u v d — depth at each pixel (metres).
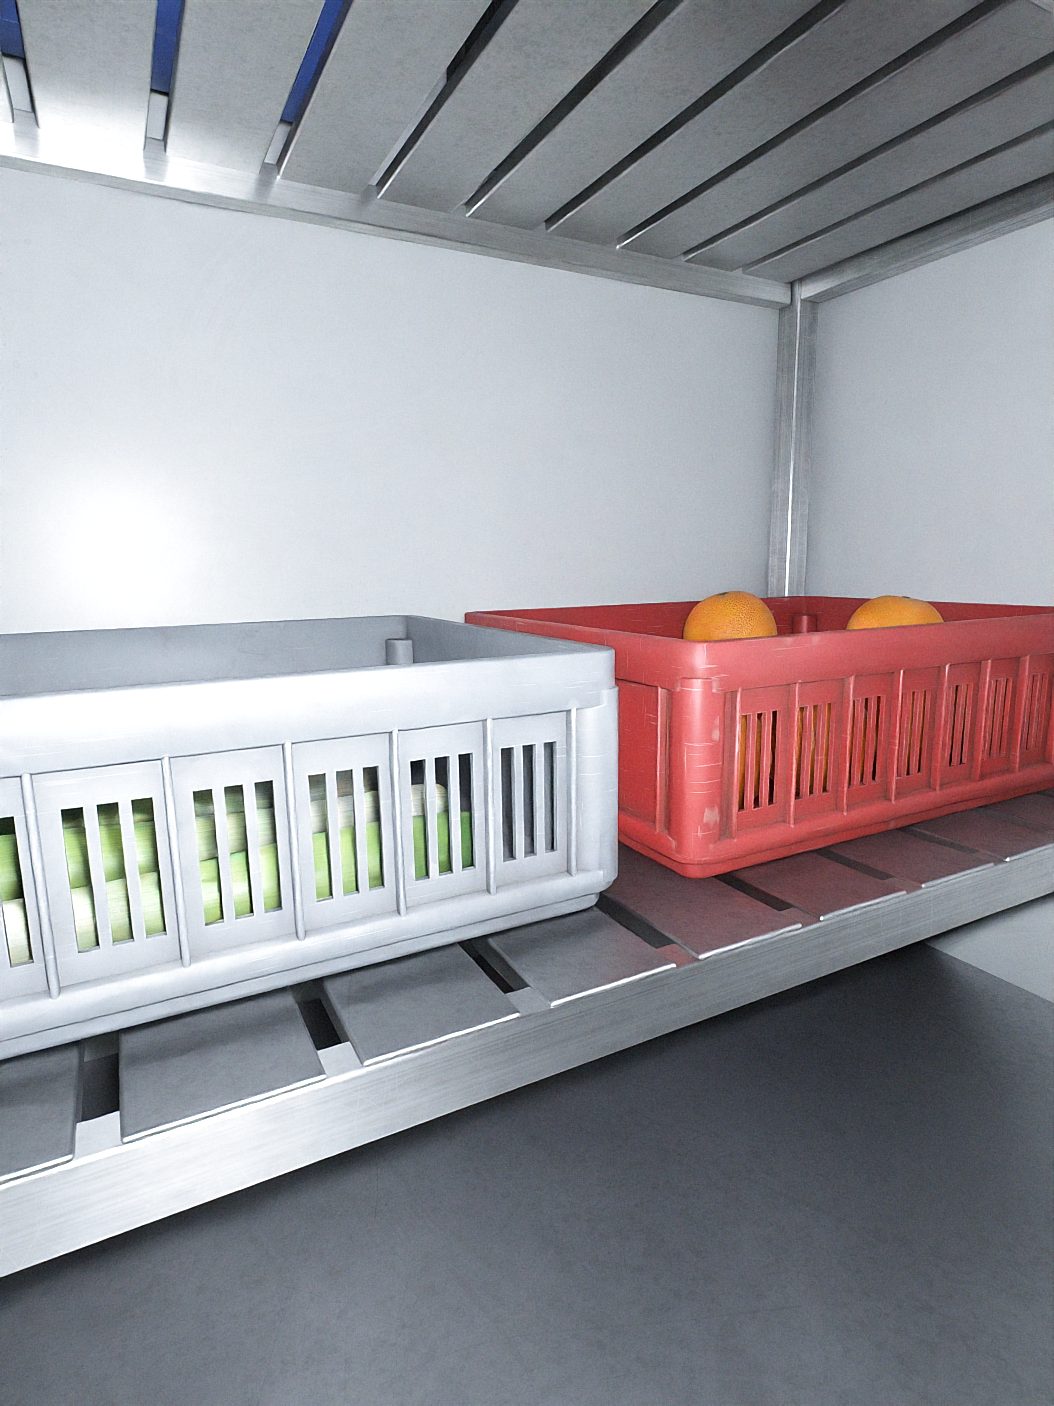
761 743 0.427
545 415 0.728
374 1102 0.274
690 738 0.396
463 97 0.476
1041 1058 0.611
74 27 0.409
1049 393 0.642
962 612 0.664
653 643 0.412
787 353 0.827
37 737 0.257
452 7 0.398
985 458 0.693
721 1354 0.388
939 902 0.417
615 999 0.320
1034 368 0.650
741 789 0.455
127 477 0.577
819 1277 0.428
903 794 0.486
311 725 0.299
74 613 0.574
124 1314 0.413
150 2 0.392
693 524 0.829
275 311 0.607
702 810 0.402
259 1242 0.455
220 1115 0.250
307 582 0.649
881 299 0.768
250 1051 0.278
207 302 0.584
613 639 0.445
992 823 0.501
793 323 0.816
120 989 0.281
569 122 0.505
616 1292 0.421
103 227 0.547
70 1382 0.379
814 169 0.571
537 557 0.747
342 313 0.630
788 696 0.427
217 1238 0.458
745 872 0.429
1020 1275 0.428
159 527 0.592
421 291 0.657
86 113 0.487
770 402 0.853
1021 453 0.666
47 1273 0.437
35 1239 0.228
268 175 0.569
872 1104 0.562
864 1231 0.457
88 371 0.556
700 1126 0.543
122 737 0.269
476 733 0.340
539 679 0.343
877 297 0.772
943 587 0.740
